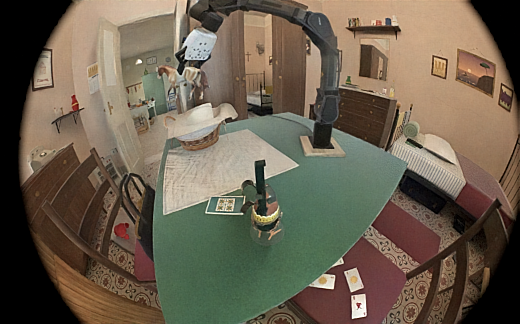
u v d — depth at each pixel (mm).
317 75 2813
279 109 1885
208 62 1176
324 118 423
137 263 321
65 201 116
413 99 1449
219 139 595
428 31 727
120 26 693
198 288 141
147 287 296
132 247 555
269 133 641
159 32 2699
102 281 322
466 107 687
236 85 1448
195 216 262
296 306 294
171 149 529
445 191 667
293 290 148
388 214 1001
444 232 625
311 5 1882
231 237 228
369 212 257
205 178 370
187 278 151
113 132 1016
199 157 467
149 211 366
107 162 1129
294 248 210
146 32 2308
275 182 359
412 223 847
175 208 273
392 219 945
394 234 816
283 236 231
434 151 824
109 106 906
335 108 406
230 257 194
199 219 256
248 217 268
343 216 258
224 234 232
